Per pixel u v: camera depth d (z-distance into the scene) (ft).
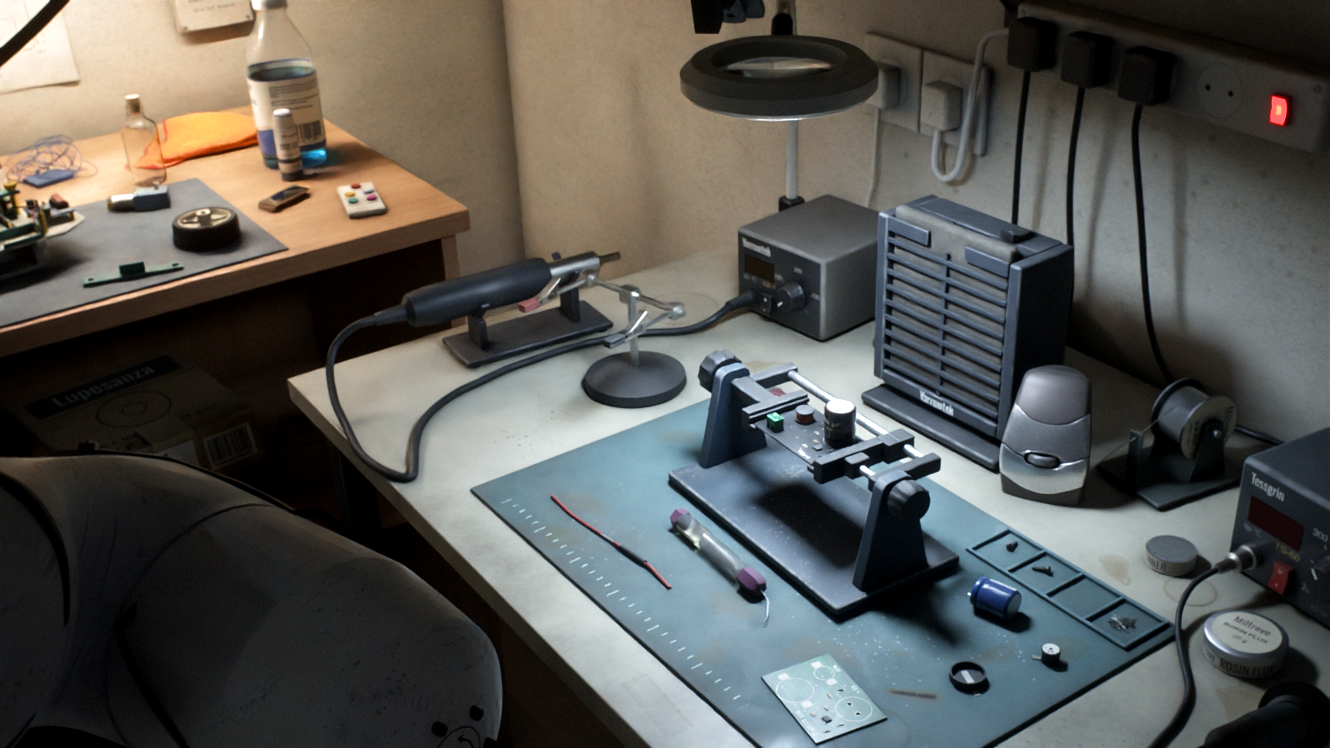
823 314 4.413
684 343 4.511
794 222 4.591
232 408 5.519
